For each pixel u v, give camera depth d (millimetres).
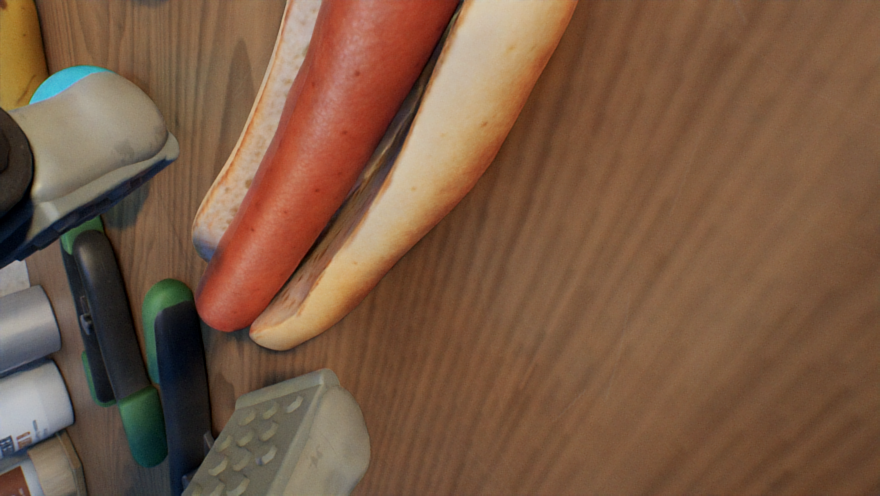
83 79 65
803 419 84
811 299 79
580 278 106
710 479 97
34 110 58
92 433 599
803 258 78
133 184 69
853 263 74
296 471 65
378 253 110
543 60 81
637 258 97
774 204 79
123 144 63
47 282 574
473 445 141
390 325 154
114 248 348
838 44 70
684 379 96
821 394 81
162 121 70
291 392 77
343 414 73
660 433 102
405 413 159
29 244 60
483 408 135
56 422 648
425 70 116
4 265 64
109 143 62
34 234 57
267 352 219
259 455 67
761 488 91
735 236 84
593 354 108
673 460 101
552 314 113
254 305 145
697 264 89
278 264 132
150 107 69
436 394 147
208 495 67
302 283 135
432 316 140
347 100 95
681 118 86
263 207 121
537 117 104
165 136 69
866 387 77
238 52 179
